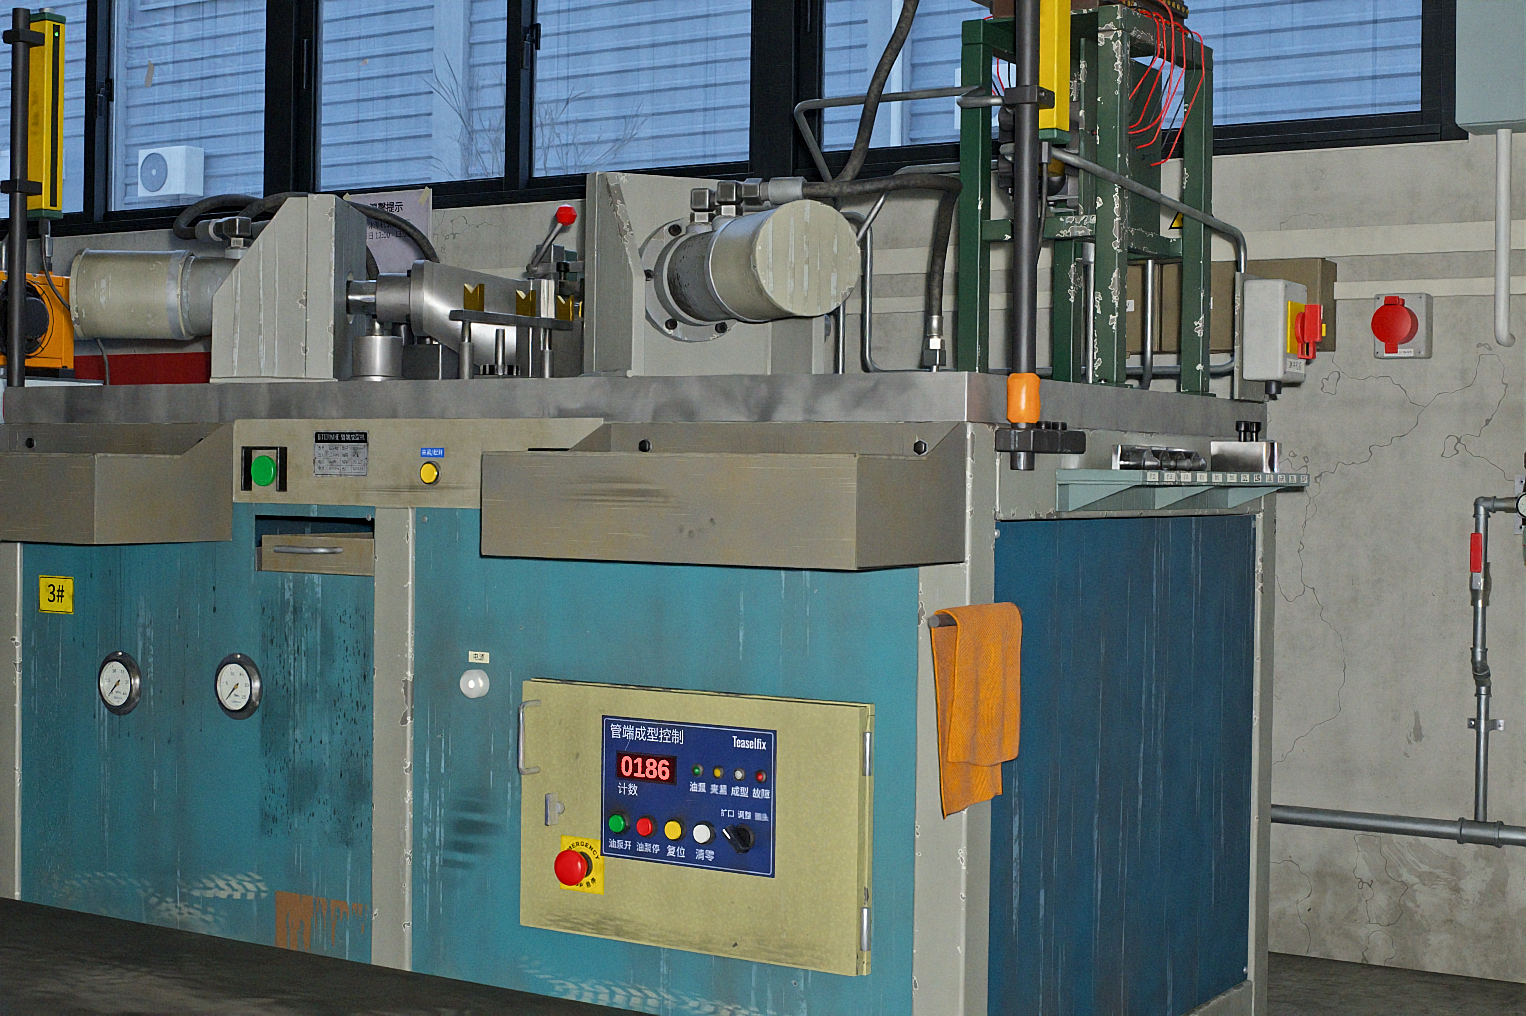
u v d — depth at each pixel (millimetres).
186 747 2788
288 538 2699
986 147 2655
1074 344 2883
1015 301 2221
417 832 2581
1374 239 3724
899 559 2071
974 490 2190
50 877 2929
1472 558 3577
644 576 2406
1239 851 2885
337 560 2655
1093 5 2580
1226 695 2832
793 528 2036
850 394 2270
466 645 2540
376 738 2604
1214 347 3806
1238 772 2875
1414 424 3720
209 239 2913
